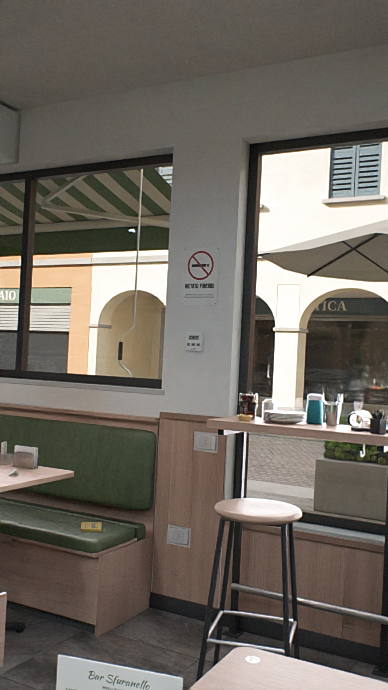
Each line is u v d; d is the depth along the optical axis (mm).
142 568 3441
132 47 3207
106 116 3785
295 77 3253
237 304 3402
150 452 3510
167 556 3485
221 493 3351
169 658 2929
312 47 3118
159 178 4477
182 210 3527
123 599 3296
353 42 3051
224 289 3393
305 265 5499
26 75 3590
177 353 3509
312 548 3119
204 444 3404
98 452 3652
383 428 2687
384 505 5769
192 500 3427
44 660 2851
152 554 3527
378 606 2967
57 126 3953
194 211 3492
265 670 1219
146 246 5153
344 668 2915
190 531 3434
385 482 5772
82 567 3150
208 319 3430
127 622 3305
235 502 2685
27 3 2850
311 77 3214
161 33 3055
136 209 5023
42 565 3264
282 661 1260
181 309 3508
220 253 3411
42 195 5036
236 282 3382
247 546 3274
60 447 3778
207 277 3438
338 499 5961
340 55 3149
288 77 3270
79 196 4951
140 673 727
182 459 3464
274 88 3303
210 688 1142
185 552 3436
